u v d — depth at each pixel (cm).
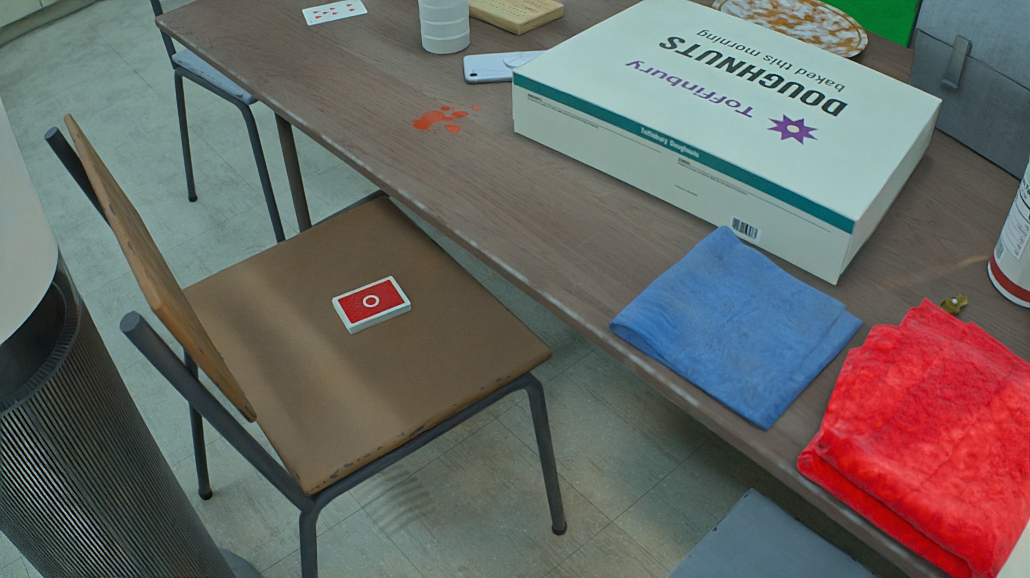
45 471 70.8
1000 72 76.6
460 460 145.0
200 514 136.2
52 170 221.3
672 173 75.5
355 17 111.9
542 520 135.3
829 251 67.3
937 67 84.1
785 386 59.9
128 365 162.8
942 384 55.8
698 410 60.1
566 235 74.6
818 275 69.6
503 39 104.6
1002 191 79.3
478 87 95.1
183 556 94.9
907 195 78.6
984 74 78.6
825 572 76.9
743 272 69.4
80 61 277.8
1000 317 65.0
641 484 139.9
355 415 94.8
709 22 91.3
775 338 63.5
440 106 92.1
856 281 69.1
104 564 83.4
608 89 79.2
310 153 218.9
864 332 64.5
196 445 129.5
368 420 94.2
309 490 87.5
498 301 108.3
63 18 315.4
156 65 267.7
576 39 87.6
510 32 106.1
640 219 76.1
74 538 77.9
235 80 101.7
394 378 98.9
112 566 83.7
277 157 218.3
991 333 63.7
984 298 66.9
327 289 110.8
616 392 155.5
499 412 152.8
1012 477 48.6
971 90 81.3
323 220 141.9
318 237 119.1
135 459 83.4
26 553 79.9
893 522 49.1
